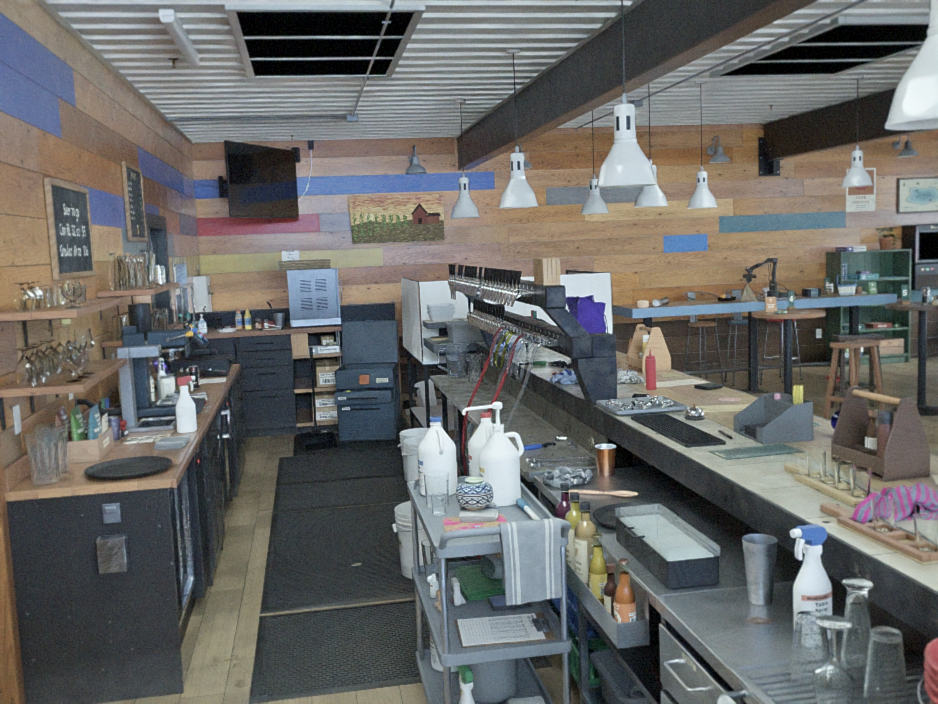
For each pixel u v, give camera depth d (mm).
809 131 11003
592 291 8117
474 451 3661
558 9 5320
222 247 11053
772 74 8153
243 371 9083
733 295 11344
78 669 3840
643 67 5180
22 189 4223
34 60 4557
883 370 11798
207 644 4400
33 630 3793
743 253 12194
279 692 3872
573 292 8098
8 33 4169
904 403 2850
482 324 6018
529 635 3162
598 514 3381
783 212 12230
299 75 6813
